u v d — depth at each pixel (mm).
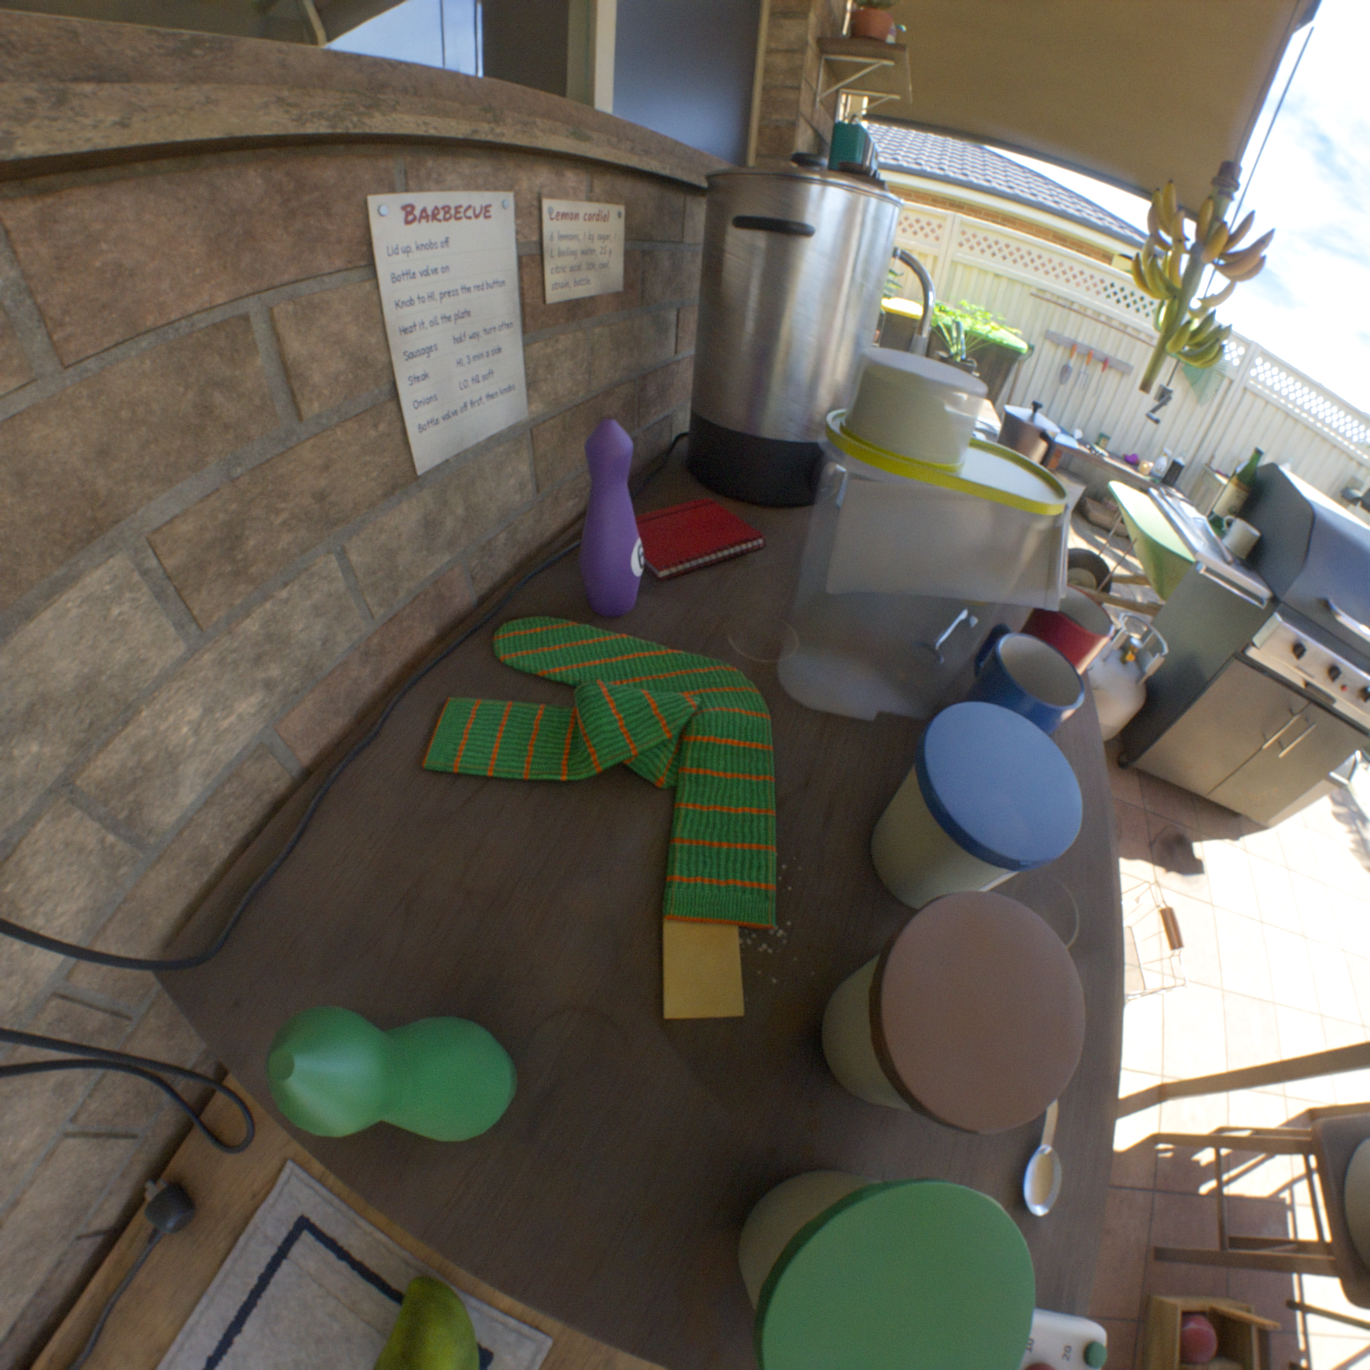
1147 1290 417
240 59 96
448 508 410
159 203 111
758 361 503
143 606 194
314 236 193
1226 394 2072
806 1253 103
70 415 124
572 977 260
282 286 196
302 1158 245
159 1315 121
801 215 377
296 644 307
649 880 304
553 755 356
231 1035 201
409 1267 204
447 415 358
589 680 407
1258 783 1094
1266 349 1706
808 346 479
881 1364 72
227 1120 247
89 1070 167
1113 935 270
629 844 320
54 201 74
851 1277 96
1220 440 2288
